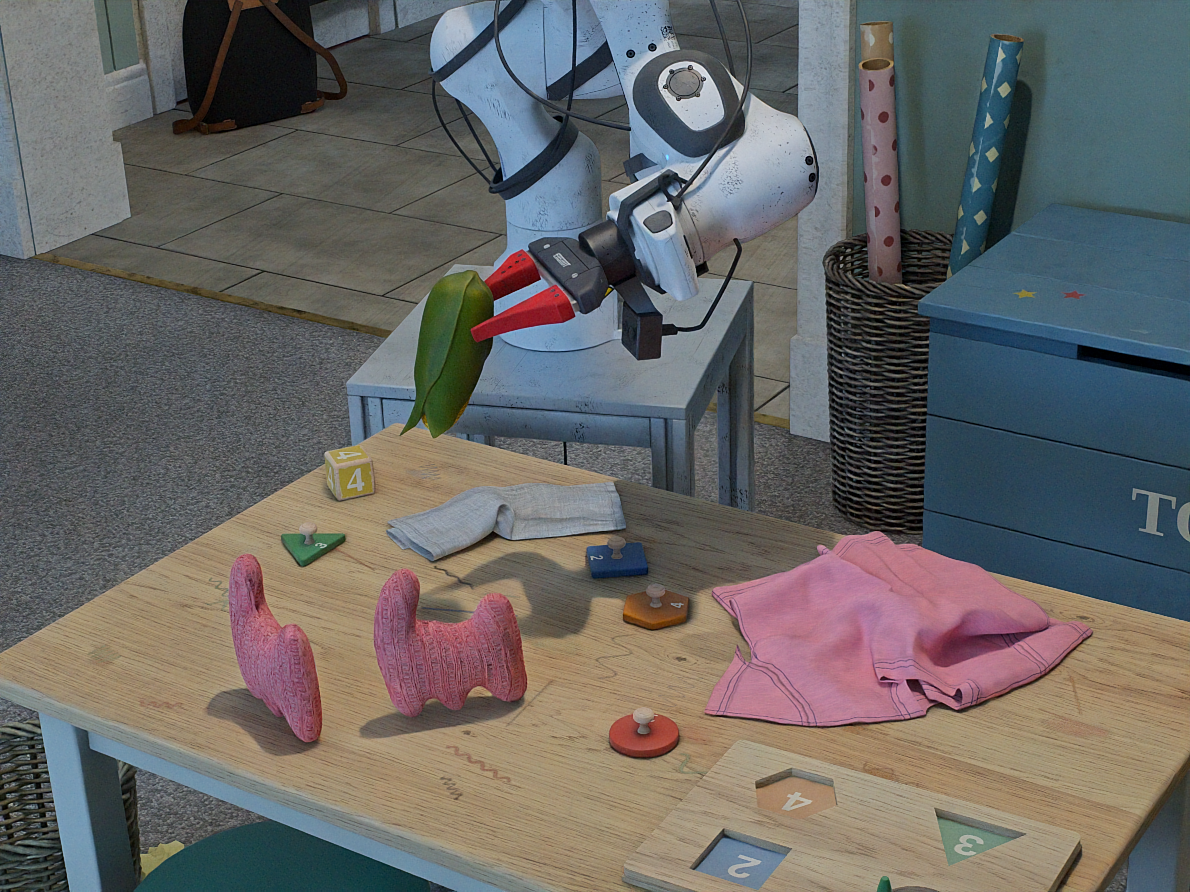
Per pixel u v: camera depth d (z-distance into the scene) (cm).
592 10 223.9
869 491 309.7
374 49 587.4
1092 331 256.4
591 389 230.0
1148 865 185.2
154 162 497.1
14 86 424.9
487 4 229.6
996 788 160.8
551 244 182.4
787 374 367.6
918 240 313.8
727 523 202.7
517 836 157.5
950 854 152.6
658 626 184.5
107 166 451.0
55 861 202.2
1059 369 261.8
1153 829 183.5
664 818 158.9
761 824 155.5
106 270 428.6
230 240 443.7
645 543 199.6
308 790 164.1
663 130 179.0
